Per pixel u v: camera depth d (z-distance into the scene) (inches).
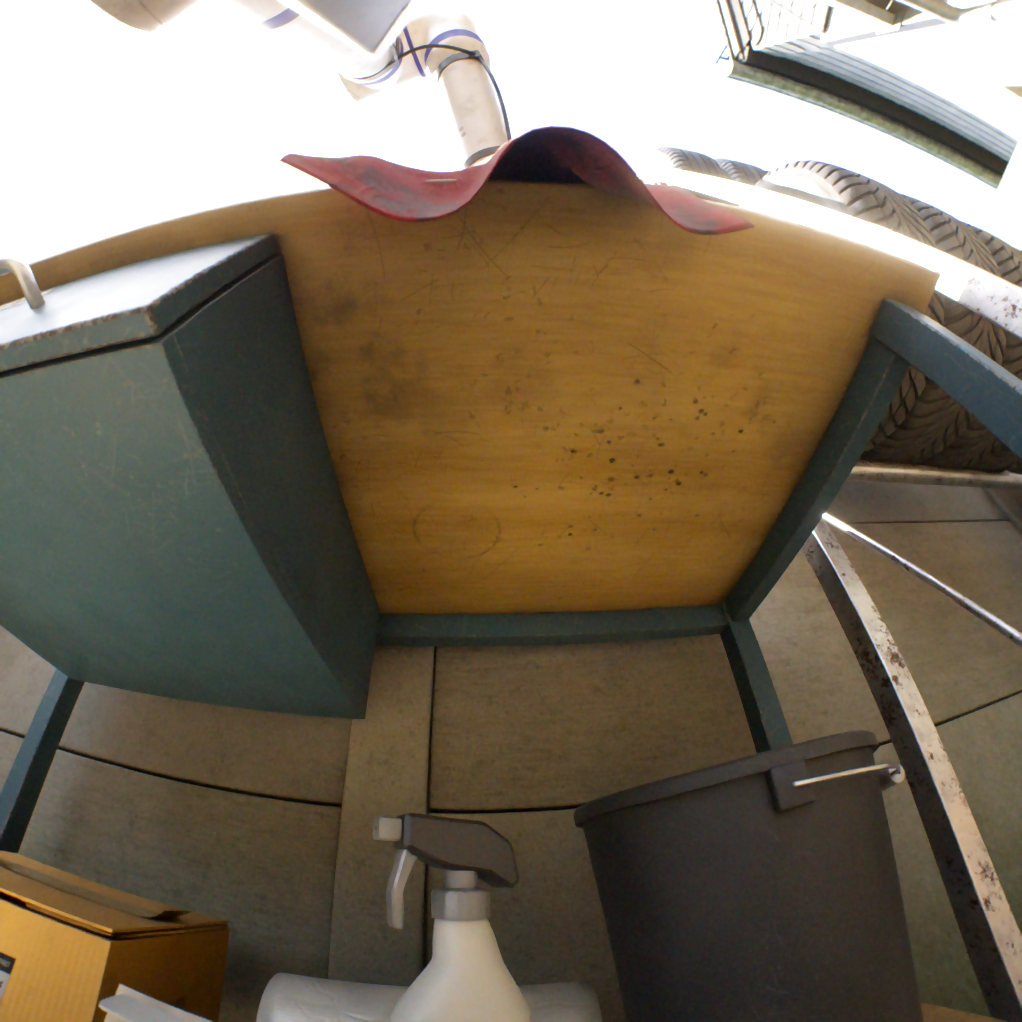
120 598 12.52
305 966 14.51
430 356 14.07
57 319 6.44
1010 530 38.31
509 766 23.11
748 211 10.61
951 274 11.36
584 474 18.06
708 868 8.33
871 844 7.65
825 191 19.46
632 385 15.11
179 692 18.82
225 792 20.36
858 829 7.85
